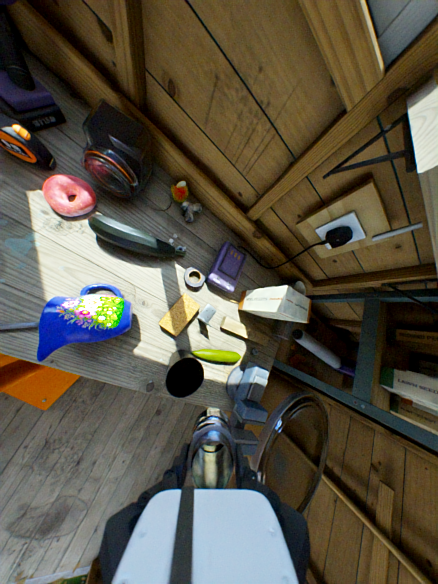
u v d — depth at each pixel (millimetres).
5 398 693
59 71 266
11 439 690
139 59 234
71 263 276
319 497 773
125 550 64
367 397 338
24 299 239
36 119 244
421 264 344
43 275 254
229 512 80
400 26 131
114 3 178
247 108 247
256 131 271
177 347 372
